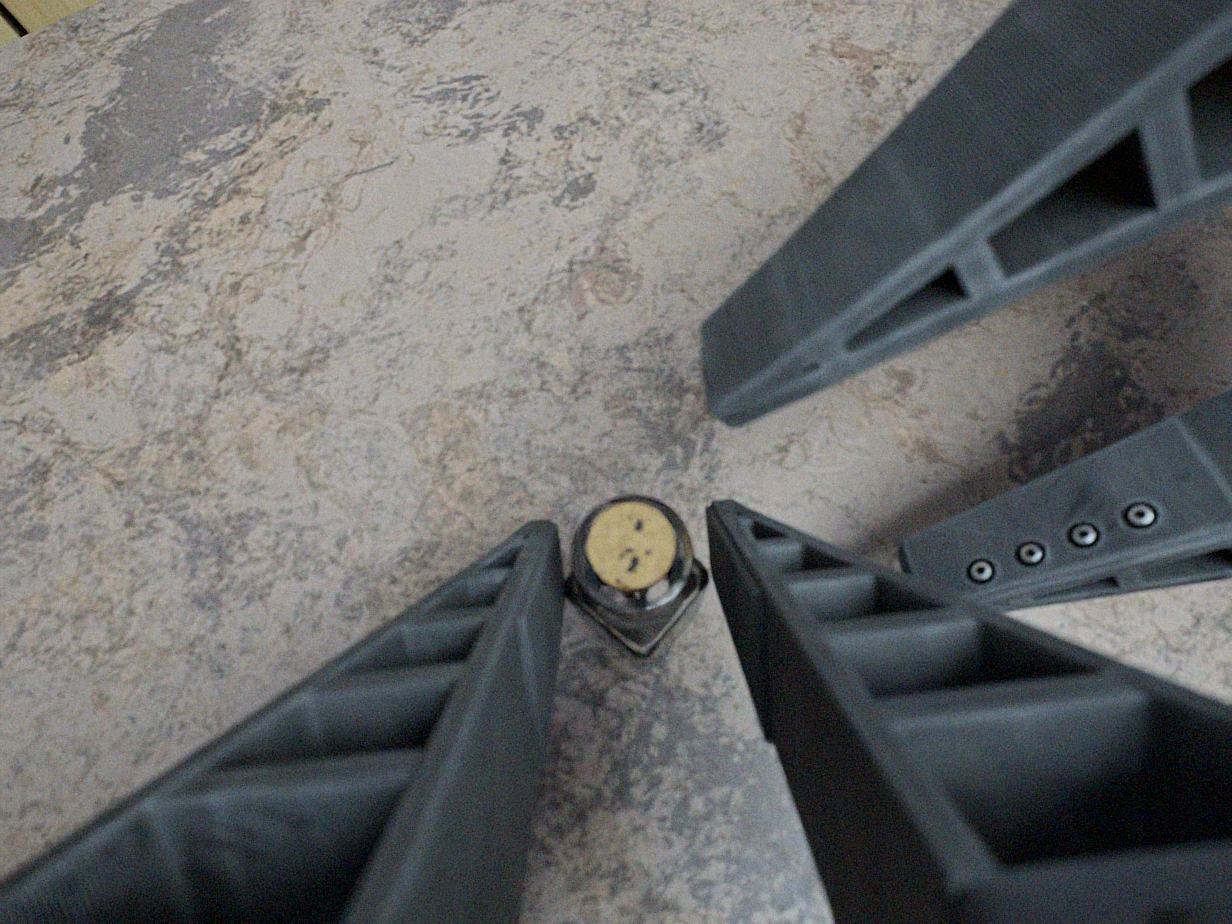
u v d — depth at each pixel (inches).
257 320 7.28
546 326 7.12
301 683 2.54
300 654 6.06
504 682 2.68
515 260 7.42
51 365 7.19
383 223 7.66
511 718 2.73
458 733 2.07
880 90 8.06
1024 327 6.91
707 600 6.09
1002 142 2.21
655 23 8.57
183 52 8.72
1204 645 5.80
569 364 6.96
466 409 6.83
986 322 6.94
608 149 7.90
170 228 7.75
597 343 7.03
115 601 6.29
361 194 7.81
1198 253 7.13
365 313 7.26
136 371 7.12
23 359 7.23
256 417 6.88
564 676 5.91
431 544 6.36
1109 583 4.11
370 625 6.13
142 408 6.97
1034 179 2.09
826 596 3.06
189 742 5.84
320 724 2.50
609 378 6.88
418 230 7.61
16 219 7.89
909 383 6.74
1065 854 2.02
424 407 6.85
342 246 7.57
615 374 6.90
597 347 7.01
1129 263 7.12
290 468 6.68
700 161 7.79
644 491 6.46
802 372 2.79
